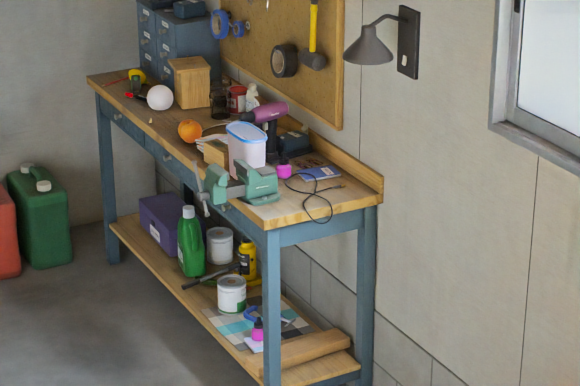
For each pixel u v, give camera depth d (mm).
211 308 4799
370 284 4323
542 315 3540
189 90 4873
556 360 3524
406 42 3848
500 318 3726
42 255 5491
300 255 4816
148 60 5245
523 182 3496
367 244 4253
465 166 3730
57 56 5581
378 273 4320
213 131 4684
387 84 4025
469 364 3925
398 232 4148
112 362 4835
